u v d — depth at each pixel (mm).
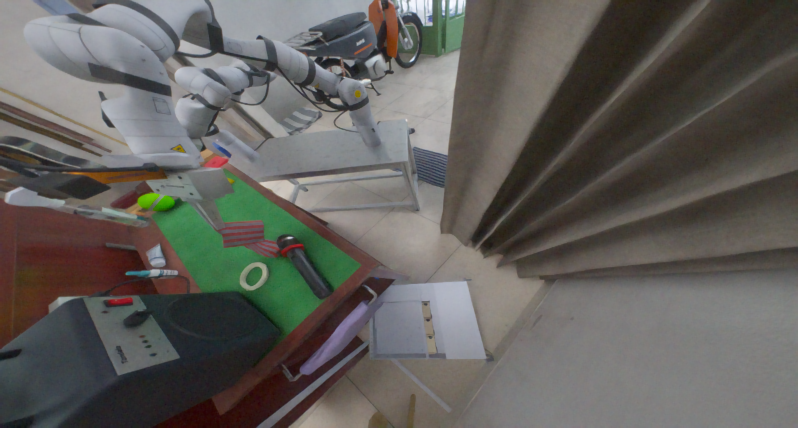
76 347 229
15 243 487
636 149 316
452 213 951
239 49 469
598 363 478
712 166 272
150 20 291
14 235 504
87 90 1463
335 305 449
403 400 926
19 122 1331
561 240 558
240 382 401
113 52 232
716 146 272
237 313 404
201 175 319
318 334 870
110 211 630
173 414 297
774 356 276
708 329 356
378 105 2290
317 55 1706
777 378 261
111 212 630
